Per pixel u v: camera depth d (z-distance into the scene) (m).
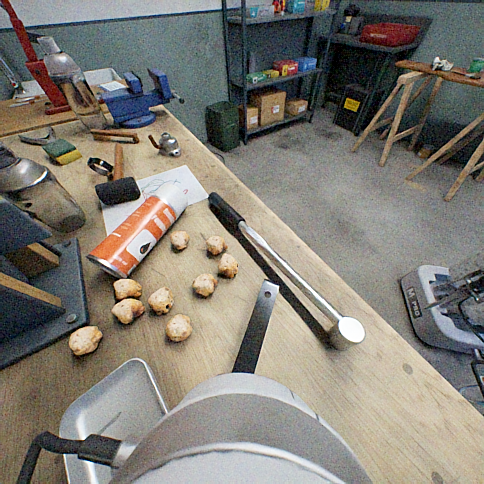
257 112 2.241
